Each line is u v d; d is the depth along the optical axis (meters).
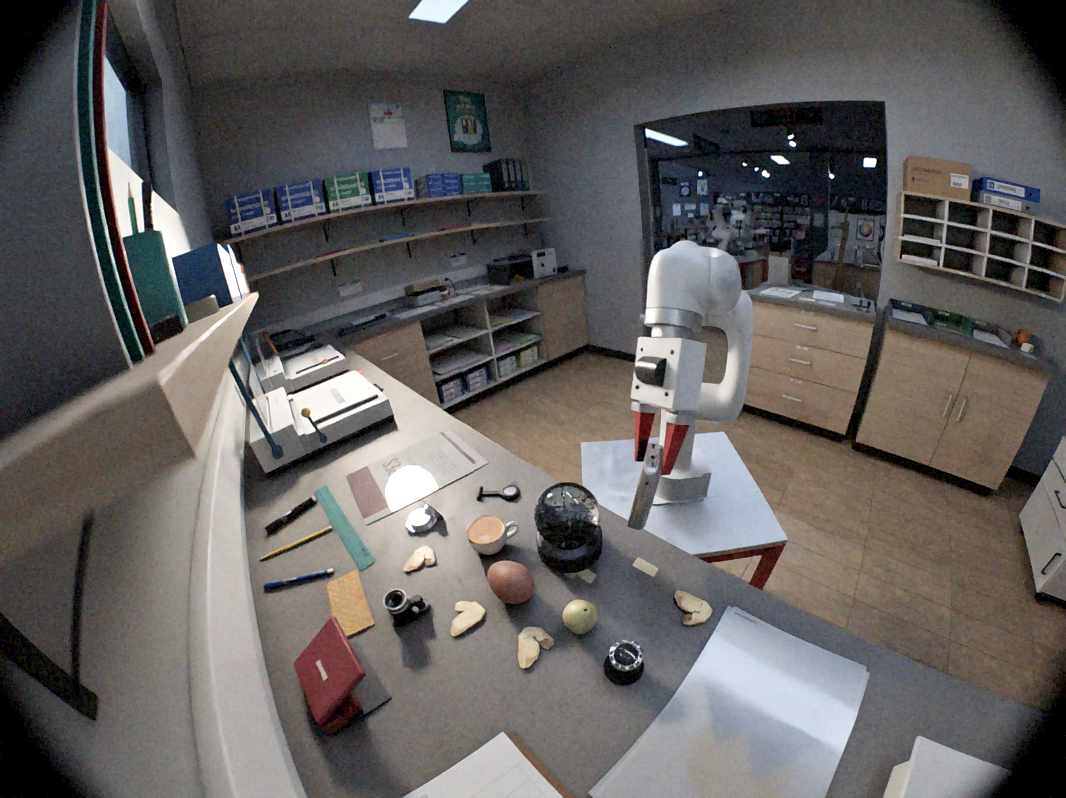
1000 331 0.971
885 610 0.886
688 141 5.744
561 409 2.792
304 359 1.539
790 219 8.815
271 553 0.551
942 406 1.215
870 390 1.614
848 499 1.459
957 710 0.141
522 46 2.118
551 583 0.488
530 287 3.032
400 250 2.760
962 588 0.769
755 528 0.656
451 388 2.875
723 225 3.618
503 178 2.869
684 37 1.726
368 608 0.458
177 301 0.235
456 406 2.957
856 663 0.264
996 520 0.918
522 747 0.277
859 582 1.045
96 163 0.068
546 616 0.438
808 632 0.327
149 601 0.198
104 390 0.069
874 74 1.025
